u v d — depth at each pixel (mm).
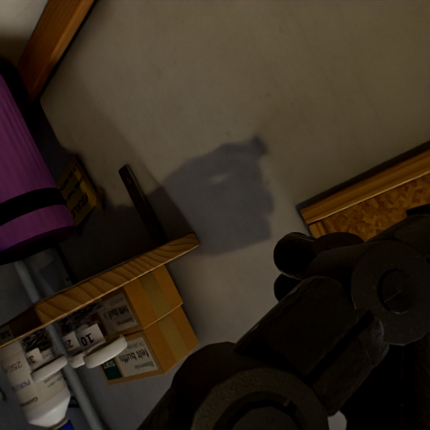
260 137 334
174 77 376
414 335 65
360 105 275
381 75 262
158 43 377
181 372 70
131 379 423
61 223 398
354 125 282
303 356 60
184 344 419
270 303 377
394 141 268
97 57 439
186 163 397
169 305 419
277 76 309
